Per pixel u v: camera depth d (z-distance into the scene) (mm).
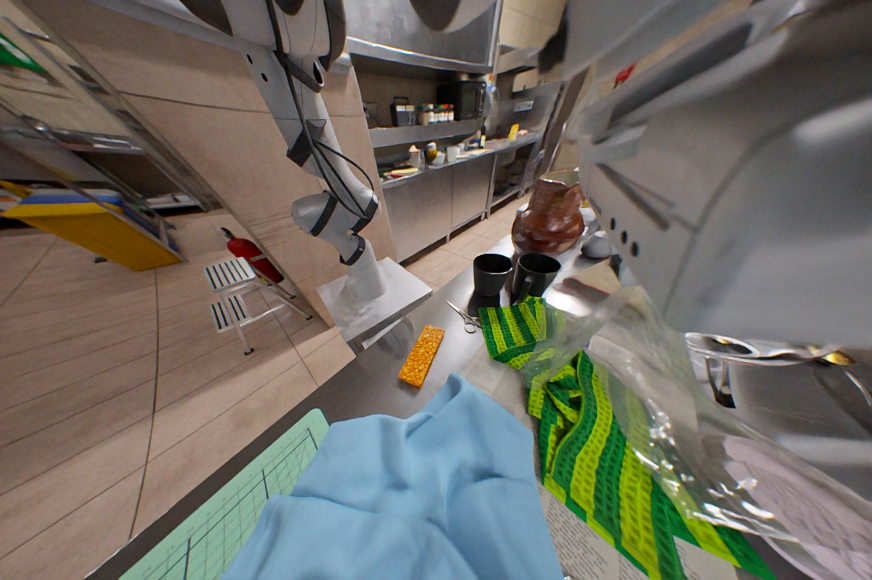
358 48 1215
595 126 130
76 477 1008
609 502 203
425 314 412
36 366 1468
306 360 1308
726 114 61
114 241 2156
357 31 1203
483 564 178
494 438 229
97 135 3541
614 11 75
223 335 1532
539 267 426
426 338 348
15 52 3153
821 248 54
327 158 434
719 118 62
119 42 630
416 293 751
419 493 205
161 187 3990
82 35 608
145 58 652
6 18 2898
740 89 66
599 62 96
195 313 1747
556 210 384
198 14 276
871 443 254
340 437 246
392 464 210
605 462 220
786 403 275
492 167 2506
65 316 1814
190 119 716
